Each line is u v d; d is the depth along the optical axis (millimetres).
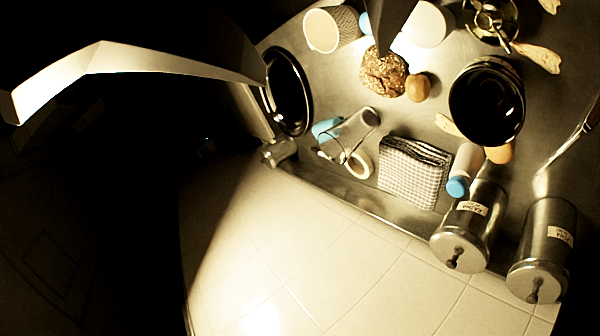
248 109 1275
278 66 688
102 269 1597
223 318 501
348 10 312
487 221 255
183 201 1410
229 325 474
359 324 370
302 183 959
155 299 2222
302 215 779
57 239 1089
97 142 3259
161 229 4309
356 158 676
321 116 687
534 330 123
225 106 1767
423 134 401
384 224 583
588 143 89
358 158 621
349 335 355
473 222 264
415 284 390
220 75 56
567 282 79
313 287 507
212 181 1472
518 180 243
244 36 61
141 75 5210
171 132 10415
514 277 175
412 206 554
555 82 116
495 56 185
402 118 424
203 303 573
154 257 3124
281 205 887
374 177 656
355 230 616
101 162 3097
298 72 625
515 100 185
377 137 532
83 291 1060
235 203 1063
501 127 217
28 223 726
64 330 499
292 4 1448
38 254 703
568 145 126
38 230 843
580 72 69
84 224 1733
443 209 466
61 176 1624
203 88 7213
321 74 548
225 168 1574
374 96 452
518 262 178
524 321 157
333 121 590
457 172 288
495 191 283
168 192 6901
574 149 118
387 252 502
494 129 227
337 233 637
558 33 76
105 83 2369
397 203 591
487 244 236
